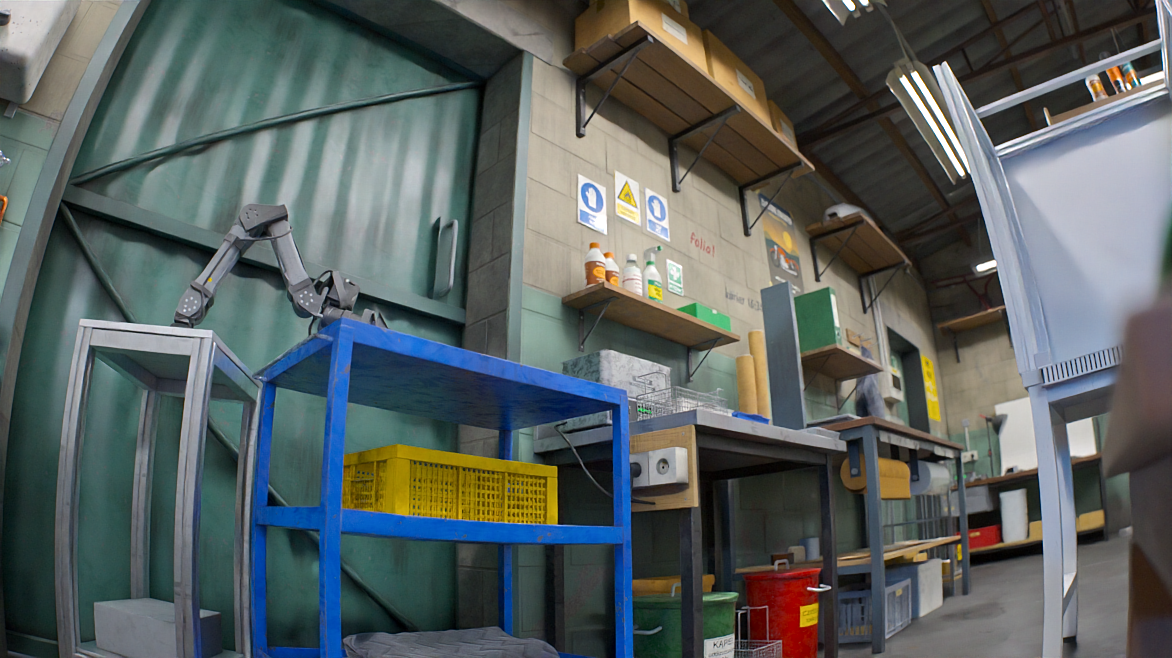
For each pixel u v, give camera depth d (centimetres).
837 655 193.3
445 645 126.3
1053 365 116.9
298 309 138.0
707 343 262.9
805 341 329.1
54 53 106.0
